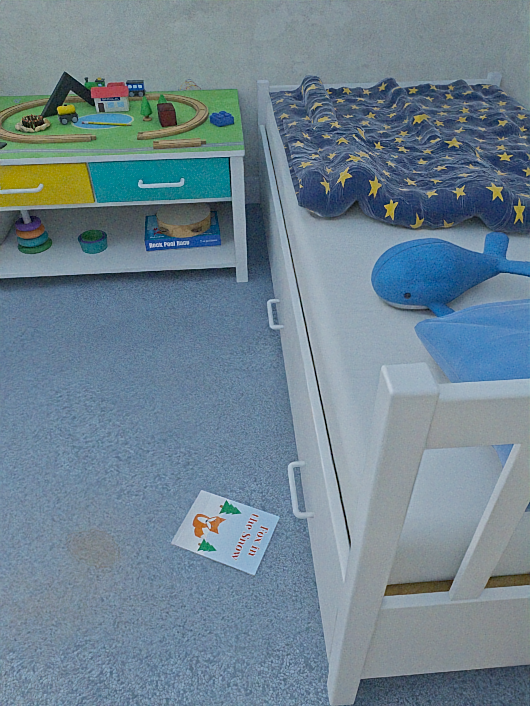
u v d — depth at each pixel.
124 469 1.364
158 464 1.374
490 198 1.241
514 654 0.900
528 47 1.973
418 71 2.152
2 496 1.308
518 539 0.737
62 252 1.997
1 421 1.487
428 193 1.314
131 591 1.132
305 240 1.299
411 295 1.022
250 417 1.489
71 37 1.991
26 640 1.061
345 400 0.906
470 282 1.058
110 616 1.094
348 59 2.105
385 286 1.035
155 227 2.029
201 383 1.590
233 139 1.722
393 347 0.996
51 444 1.426
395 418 0.479
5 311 1.862
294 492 1.145
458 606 0.764
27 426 1.473
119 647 1.050
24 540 1.221
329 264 1.208
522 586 0.774
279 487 1.319
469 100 1.930
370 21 2.027
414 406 0.471
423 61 2.129
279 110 1.863
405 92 1.916
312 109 1.806
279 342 1.725
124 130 1.791
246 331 1.768
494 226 1.271
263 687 0.996
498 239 1.132
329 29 2.034
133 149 1.667
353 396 0.906
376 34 2.056
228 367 1.641
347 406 0.895
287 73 2.122
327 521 0.901
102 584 1.144
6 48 1.998
